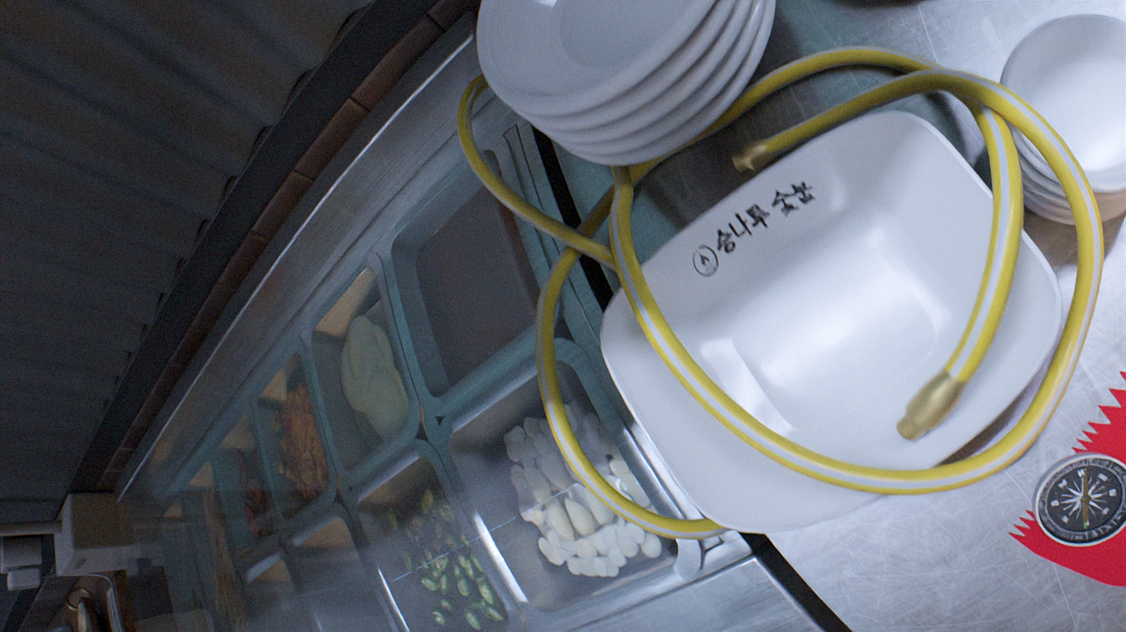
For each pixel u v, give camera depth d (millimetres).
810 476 171
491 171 252
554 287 244
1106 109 267
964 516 239
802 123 313
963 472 184
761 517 170
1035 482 246
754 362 223
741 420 175
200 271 175
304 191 264
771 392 218
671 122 267
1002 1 361
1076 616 209
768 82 331
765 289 236
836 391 219
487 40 240
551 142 360
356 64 264
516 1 270
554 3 288
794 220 240
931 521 239
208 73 147
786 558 228
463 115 257
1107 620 206
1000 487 246
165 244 137
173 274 150
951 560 228
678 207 311
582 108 222
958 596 218
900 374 222
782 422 212
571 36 279
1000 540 233
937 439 195
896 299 234
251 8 163
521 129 334
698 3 237
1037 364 195
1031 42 262
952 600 217
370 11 254
